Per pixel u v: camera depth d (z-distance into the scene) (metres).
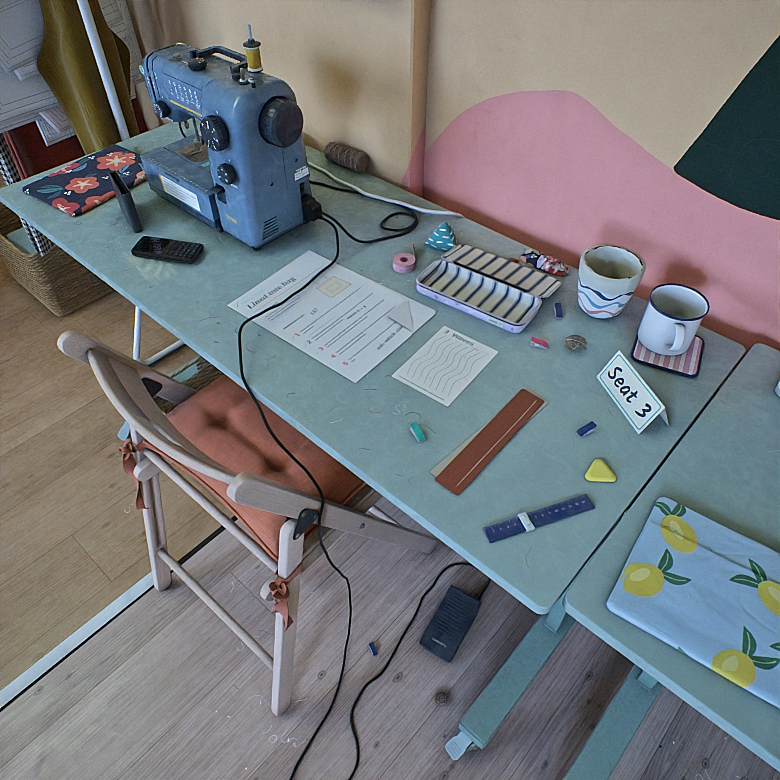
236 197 1.129
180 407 1.201
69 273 2.152
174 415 1.188
